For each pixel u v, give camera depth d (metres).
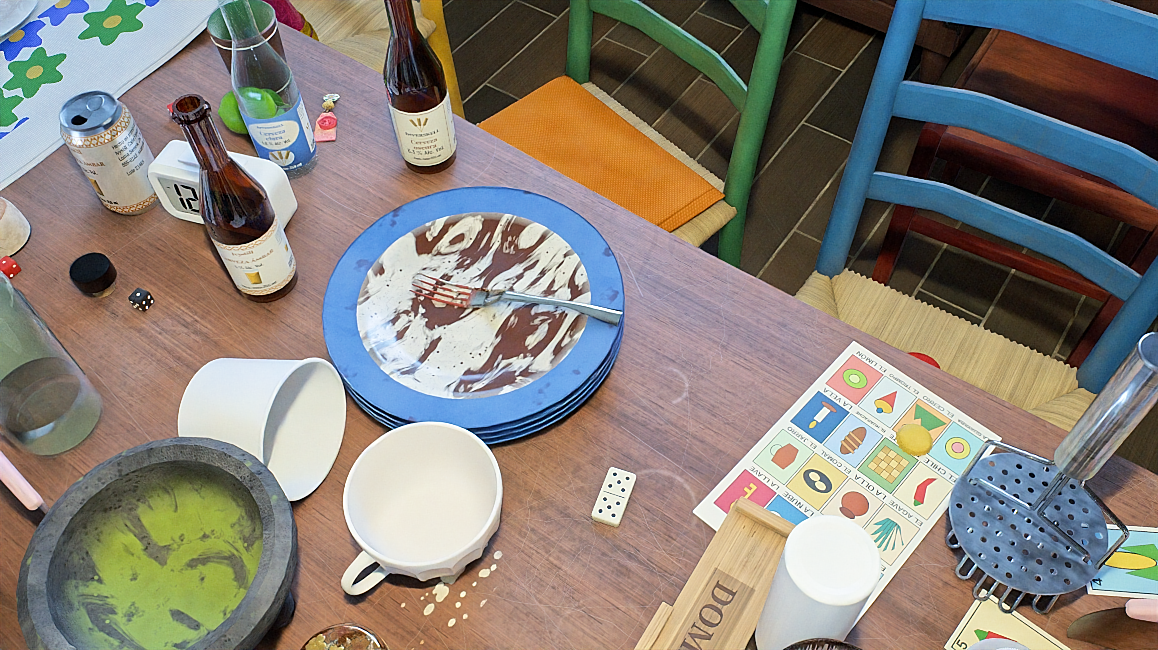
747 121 1.302
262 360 0.795
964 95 1.088
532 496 0.812
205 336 0.919
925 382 0.865
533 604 0.758
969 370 1.236
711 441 0.837
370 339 0.852
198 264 0.971
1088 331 1.602
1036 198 2.002
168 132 1.086
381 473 0.780
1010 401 1.213
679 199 1.370
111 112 0.931
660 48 2.316
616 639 0.740
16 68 1.158
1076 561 0.708
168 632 0.694
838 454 0.824
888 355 0.883
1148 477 0.804
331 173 1.040
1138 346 0.552
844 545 0.564
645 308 0.922
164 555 0.730
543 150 1.432
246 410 0.747
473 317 0.877
